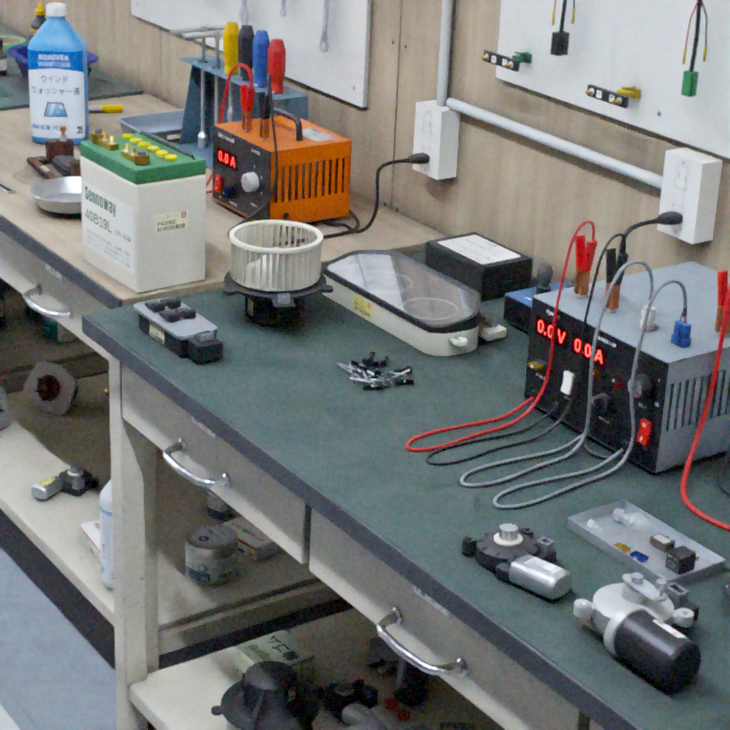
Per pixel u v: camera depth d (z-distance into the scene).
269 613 3.025
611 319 2.137
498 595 1.797
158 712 2.668
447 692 2.756
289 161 2.859
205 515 3.288
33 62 3.289
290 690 2.536
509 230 2.783
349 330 2.491
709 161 2.339
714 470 2.103
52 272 2.853
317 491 2.009
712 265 2.404
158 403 2.413
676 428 2.064
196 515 3.287
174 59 3.656
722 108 2.312
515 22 2.648
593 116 2.555
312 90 3.210
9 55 4.079
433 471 2.068
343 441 2.136
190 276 2.644
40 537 3.179
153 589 2.837
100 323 2.475
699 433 2.068
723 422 2.114
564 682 1.666
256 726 2.518
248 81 3.163
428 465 2.083
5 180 3.119
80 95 3.318
